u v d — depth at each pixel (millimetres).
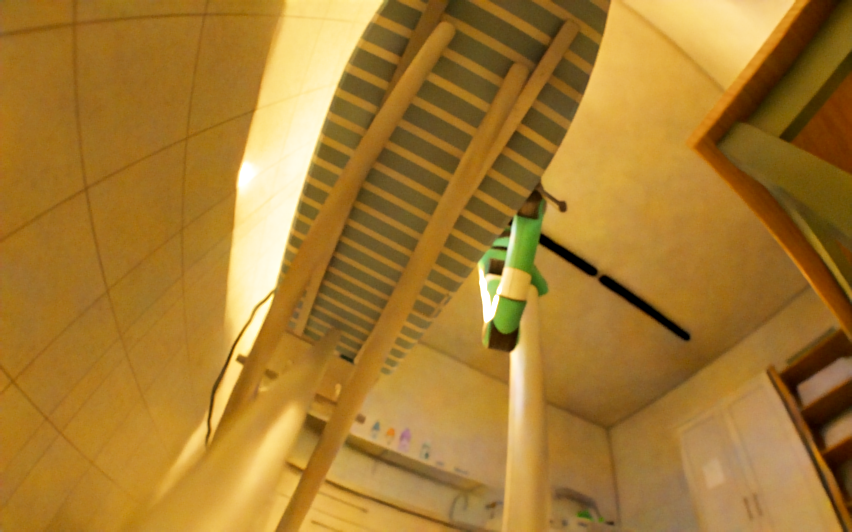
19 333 226
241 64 383
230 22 314
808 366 1785
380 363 399
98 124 229
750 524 1558
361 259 739
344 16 562
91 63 190
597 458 3518
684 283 2535
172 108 313
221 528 74
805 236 400
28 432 264
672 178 2077
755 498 1599
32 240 211
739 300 2483
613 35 1653
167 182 373
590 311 2923
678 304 2668
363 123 560
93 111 217
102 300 341
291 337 944
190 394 795
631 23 1580
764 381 1967
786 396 1773
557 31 412
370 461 2505
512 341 951
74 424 351
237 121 456
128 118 260
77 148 220
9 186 170
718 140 380
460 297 3127
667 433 3075
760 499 1587
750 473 1749
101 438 430
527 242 873
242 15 324
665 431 3111
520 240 878
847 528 1027
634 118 1919
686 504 2444
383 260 729
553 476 3111
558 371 3460
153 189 353
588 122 2017
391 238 692
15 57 130
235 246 692
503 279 923
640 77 1756
